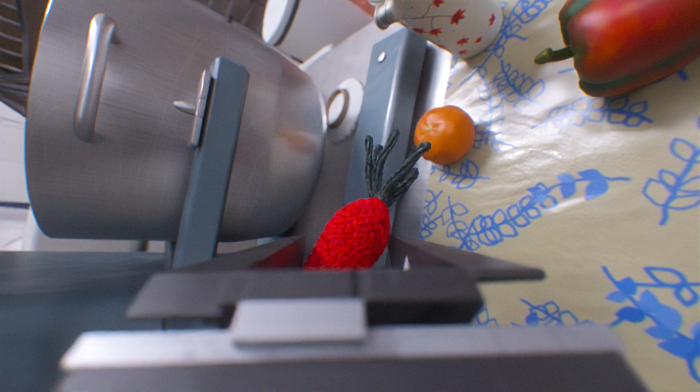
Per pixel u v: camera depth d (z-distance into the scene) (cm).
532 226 21.9
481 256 7.6
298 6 101.0
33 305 23.4
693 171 15.6
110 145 20.3
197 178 20.6
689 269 15.2
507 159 24.3
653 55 14.3
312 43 112.7
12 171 151.6
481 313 24.2
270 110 27.4
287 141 28.9
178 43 22.7
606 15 14.3
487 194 25.4
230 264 6.5
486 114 26.6
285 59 33.0
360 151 35.2
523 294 21.7
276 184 29.6
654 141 17.1
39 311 23.4
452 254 7.9
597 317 18.0
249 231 32.9
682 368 14.9
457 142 24.6
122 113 20.2
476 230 25.7
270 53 30.6
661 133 16.9
